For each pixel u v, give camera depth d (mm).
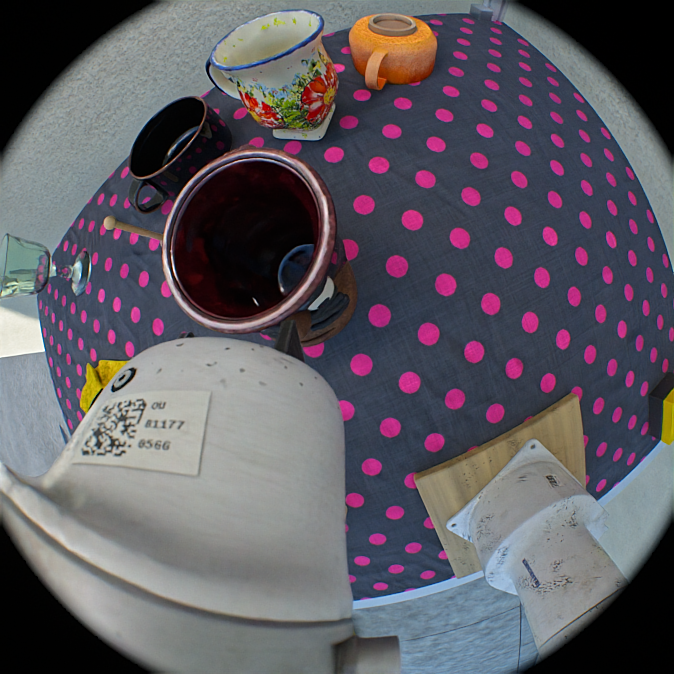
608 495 207
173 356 52
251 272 199
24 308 503
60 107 154
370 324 243
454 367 234
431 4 218
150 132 212
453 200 222
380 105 223
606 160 176
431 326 235
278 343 80
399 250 234
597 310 203
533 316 218
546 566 107
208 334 270
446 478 228
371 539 260
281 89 148
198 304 120
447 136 216
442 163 220
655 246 171
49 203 315
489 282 223
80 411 331
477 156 213
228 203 133
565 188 197
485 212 218
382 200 233
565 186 197
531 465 202
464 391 234
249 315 118
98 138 282
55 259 325
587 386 210
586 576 73
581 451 201
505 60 184
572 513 136
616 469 202
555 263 209
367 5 226
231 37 117
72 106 174
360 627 1237
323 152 237
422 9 236
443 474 228
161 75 245
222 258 159
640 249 180
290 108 170
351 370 249
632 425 196
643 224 173
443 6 220
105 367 293
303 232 213
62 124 189
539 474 184
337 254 147
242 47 131
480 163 213
